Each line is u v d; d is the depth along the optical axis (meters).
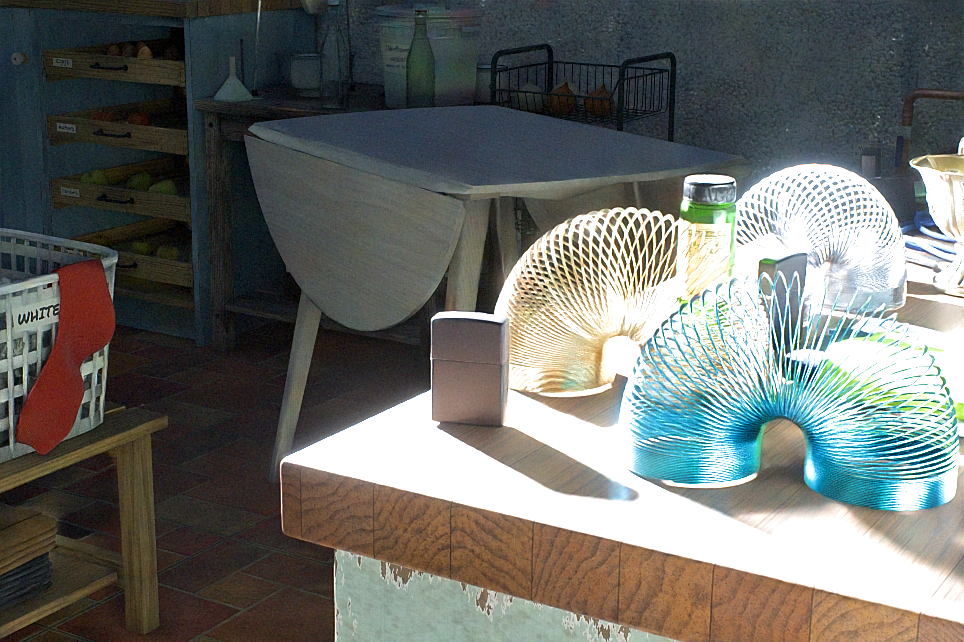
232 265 4.103
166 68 4.027
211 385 3.857
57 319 2.307
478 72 3.938
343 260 2.858
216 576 2.786
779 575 0.627
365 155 2.782
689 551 0.648
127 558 2.539
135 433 2.458
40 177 4.326
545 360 0.841
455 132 3.057
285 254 3.057
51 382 2.305
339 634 0.769
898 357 0.813
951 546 0.657
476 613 0.722
